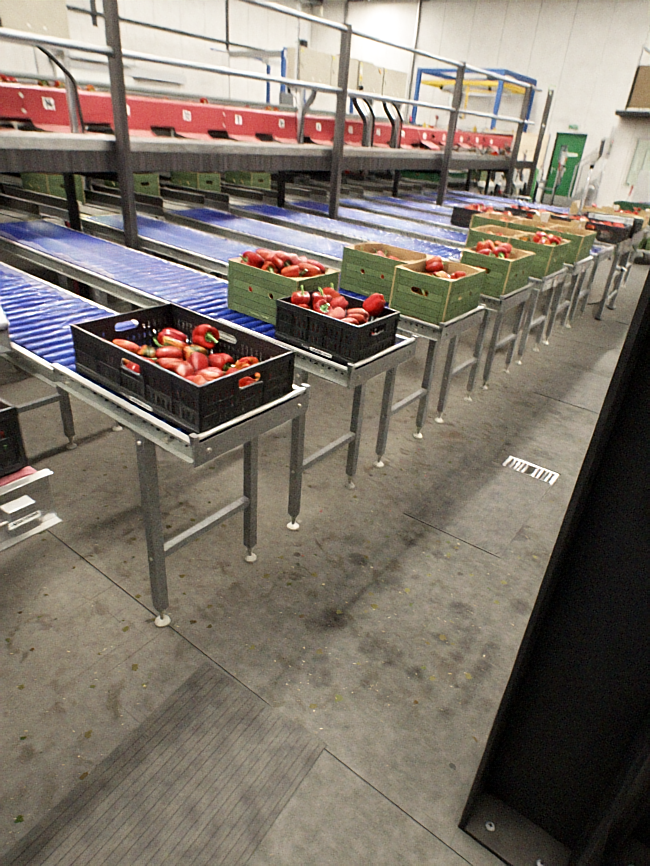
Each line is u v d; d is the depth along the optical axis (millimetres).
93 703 1748
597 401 4134
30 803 1485
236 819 1482
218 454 1597
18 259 6705
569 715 1319
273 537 2514
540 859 1437
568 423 3778
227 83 12824
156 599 1971
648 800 1273
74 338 1769
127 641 1963
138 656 1911
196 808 1500
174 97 8142
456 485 2995
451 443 3412
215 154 4045
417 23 18625
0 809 1467
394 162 5912
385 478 3012
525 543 2605
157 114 5519
